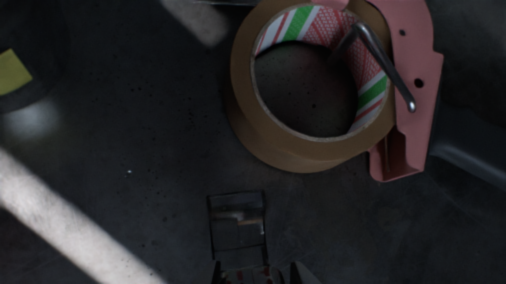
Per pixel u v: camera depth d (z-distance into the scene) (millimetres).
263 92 334
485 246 358
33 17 224
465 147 313
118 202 306
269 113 277
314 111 341
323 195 335
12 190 293
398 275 341
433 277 346
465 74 371
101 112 309
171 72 322
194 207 316
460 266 352
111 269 300
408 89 284
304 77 342
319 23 312
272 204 327
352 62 333
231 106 296
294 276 199
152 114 316
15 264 289
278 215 327
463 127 314
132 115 313
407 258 344
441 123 310
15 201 293
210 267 204
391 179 328
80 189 302
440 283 347
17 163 295
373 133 288
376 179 340
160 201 311
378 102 297
